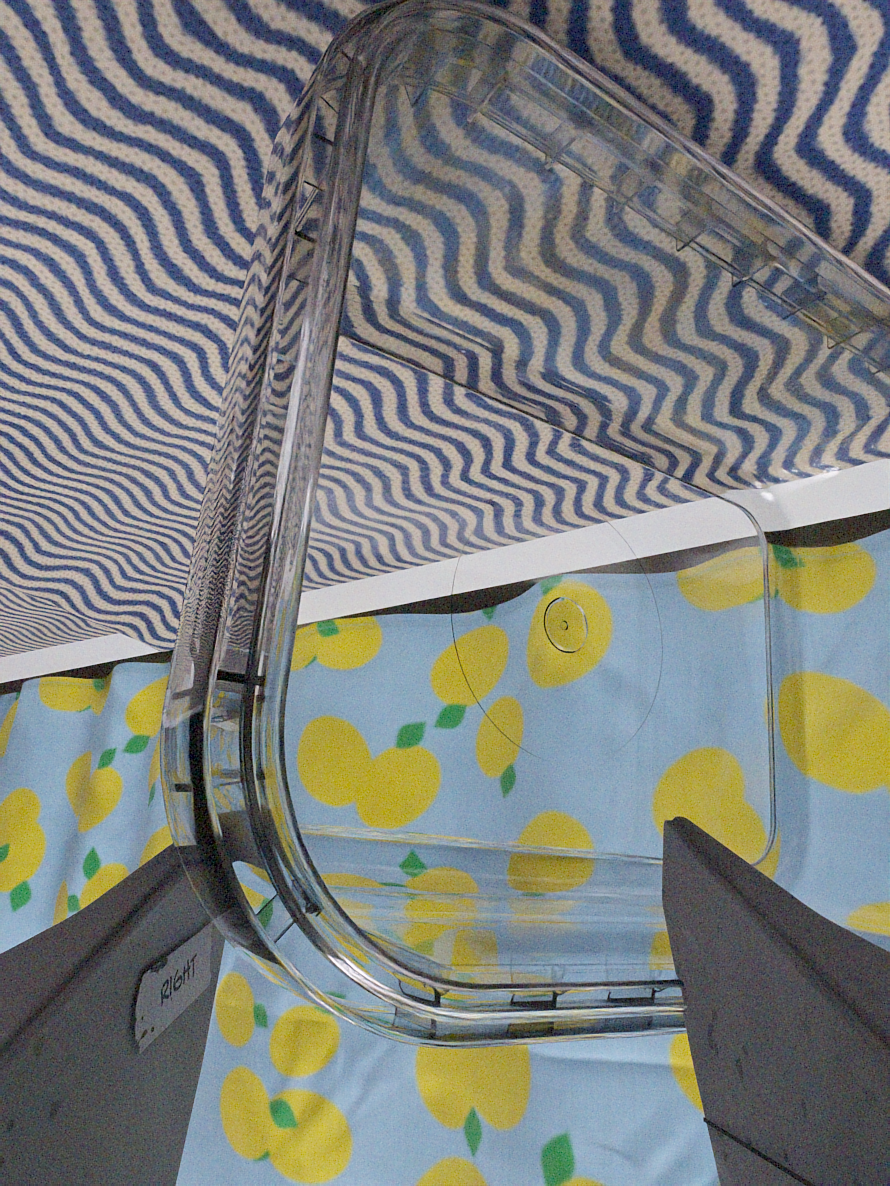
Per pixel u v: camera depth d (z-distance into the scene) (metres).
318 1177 0.341
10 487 0.315
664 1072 0.291
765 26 0.140
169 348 0.231
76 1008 0.062
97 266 0.202
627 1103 0.290
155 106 0.160
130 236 0.193
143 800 0.499
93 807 0.508
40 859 0.539
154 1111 0.076
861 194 0.171
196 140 0.167
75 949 0.067
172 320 0.220
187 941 0.084
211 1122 0.381
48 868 0.537
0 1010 0.058
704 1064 0.084
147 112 0.162
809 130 0.158
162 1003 0.077
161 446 0.282
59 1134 0.059
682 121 0.158
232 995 0.401
